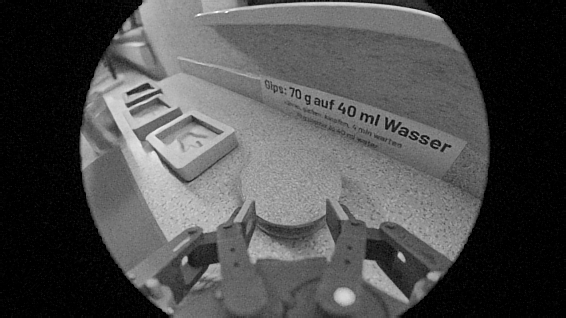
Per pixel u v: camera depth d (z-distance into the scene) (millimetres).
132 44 816
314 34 219
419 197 175
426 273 58
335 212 114
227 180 210
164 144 227
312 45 230
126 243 151
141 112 332
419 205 169
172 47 550
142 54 704
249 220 121
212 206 185
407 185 188
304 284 59
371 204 175
